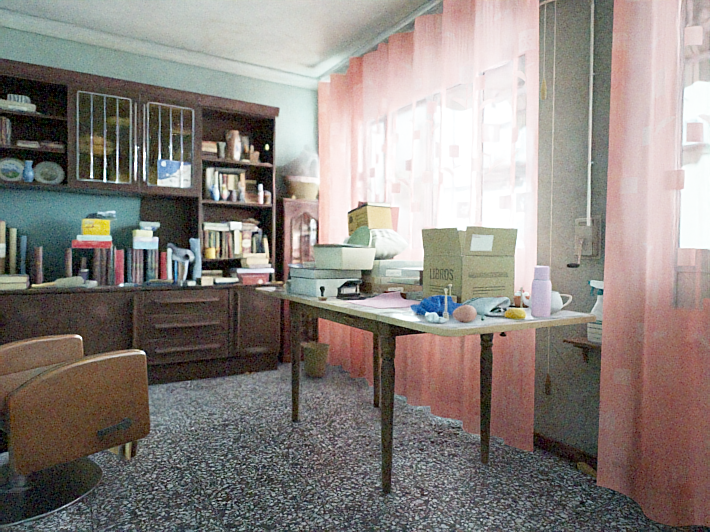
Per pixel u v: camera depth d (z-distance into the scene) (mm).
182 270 3741
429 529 1705
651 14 1849
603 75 2155
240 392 3326
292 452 2344
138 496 1908
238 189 4022
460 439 2534
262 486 2001
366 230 2716
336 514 1795
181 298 3532
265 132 4219
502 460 2282
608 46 2135
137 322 3383
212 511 1805
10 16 3298
